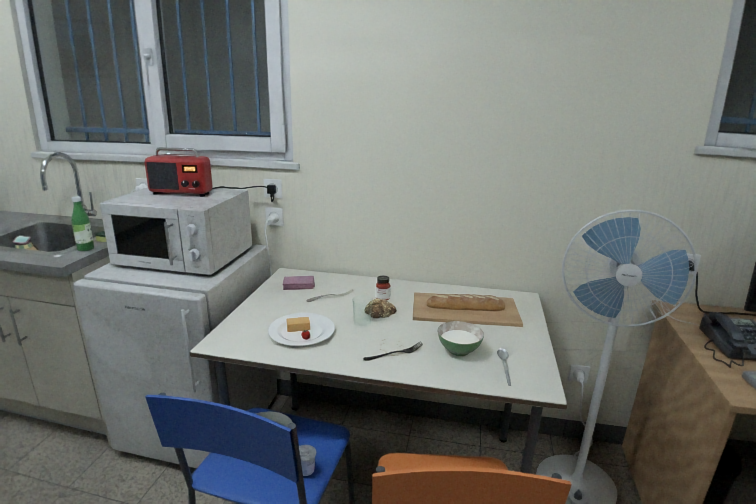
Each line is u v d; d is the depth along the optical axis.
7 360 2.036
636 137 1.711
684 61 1.595
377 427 2.251
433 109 1.834
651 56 1.613
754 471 1.964
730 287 1.813
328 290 1.964
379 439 2.174
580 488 1.861
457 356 1.504
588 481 1.893
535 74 1.715
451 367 1.445
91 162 2.248
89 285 1.719
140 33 2.005
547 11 1.637
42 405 2.085
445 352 1.526
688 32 1.563
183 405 1.157
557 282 1.959
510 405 2.090
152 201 1.802
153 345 1.743
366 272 2.130
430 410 2.307
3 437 2.093
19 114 2.247
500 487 0.965
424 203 1.968
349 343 1.570
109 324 1.757
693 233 1.778
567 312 1.993
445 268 2.044
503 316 1.737
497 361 1.479
